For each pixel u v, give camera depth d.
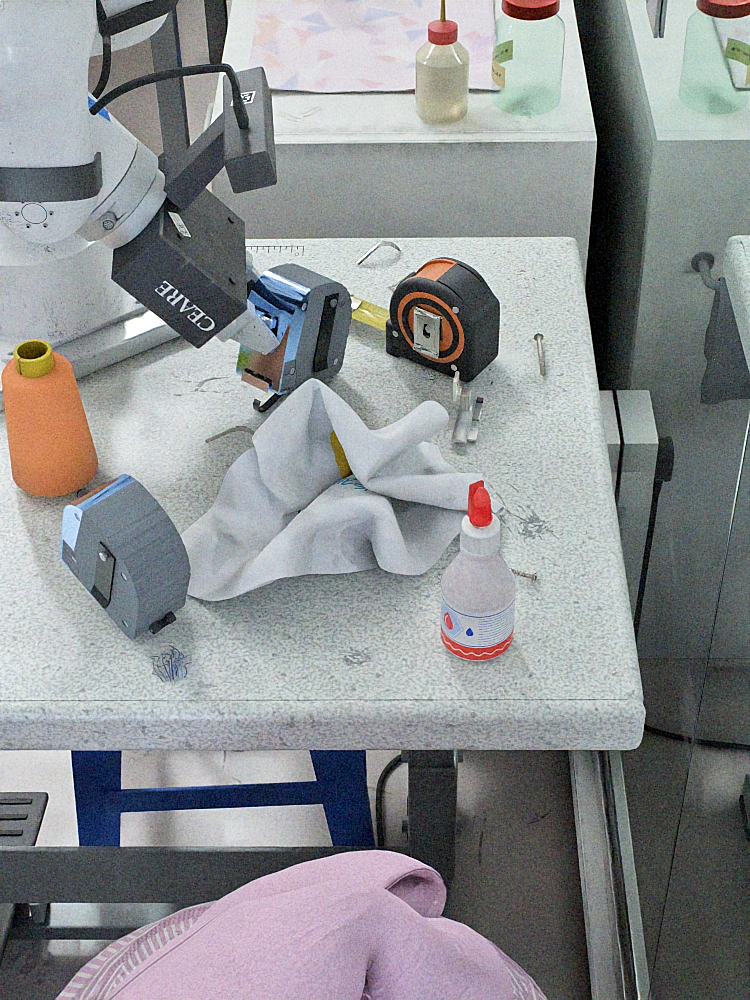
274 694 1.032
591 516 1.151
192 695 1.032
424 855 1.444
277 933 0.719
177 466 1.199
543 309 1.338
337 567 1.107
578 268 1.385
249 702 1.028
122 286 1.122
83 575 1.071
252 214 1.641
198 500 1.170
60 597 1.100
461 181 1.613
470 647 1.038
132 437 1.224
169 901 1.491
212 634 1.072
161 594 1.036
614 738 1.031
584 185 1.614
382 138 1.590
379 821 1.883
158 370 1.286
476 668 1.045
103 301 1.291
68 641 1.069
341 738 1.035
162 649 1.062
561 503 1.161
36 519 1.158
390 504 1.119
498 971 0.765
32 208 1.046
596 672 1.041
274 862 1.449
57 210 1.049
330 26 1.768
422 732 1.030
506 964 0.960
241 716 1.024
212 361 1.293
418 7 1.795
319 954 0.708
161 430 1.230
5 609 1.092
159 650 1.062
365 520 1.095
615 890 1.679
